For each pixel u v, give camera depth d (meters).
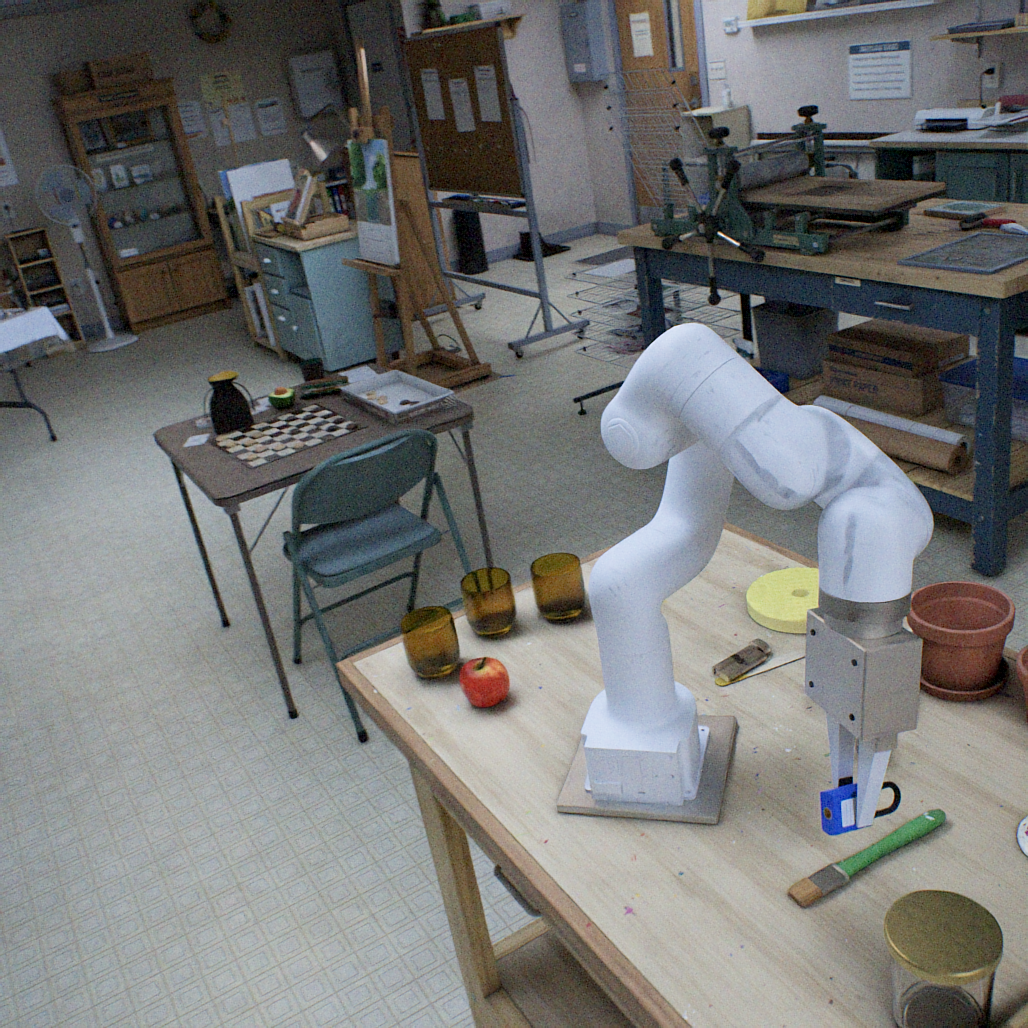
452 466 4.603
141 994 2.197
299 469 2.794
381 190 5.225
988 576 3.115
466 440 3.047
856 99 6.053
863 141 6.051
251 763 2.874
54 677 3.483
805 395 3.993
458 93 5.889
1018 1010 0.899
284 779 2.786
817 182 3.475
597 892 1.101
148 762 2.956
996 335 2.791
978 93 5.385
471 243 8.023
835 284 3.221
